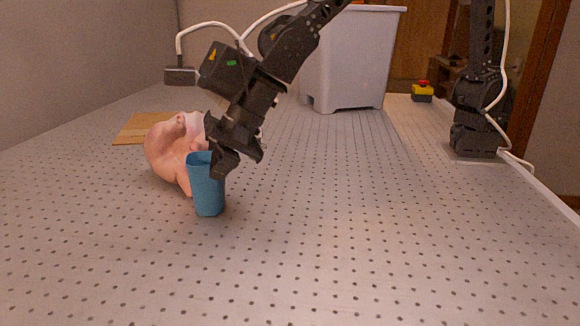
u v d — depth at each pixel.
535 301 0.437
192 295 0.432
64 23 1.065
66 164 0.763
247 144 0.562
